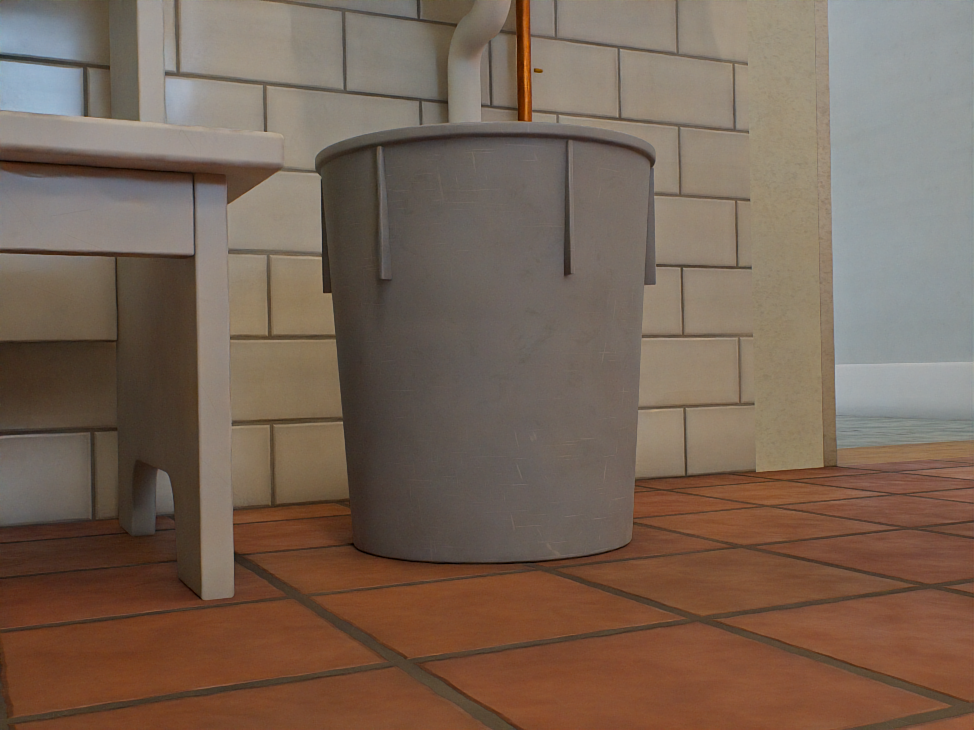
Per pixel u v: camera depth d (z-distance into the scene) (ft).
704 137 3.907
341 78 3.306
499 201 2.139
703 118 3.906
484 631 1.624
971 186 7.271
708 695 1.288
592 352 2.229
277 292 3.210
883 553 2.229
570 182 2.158
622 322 2.296
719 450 3.918
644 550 2.317
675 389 3.837
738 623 1.644
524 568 2.133
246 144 1.853
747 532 2.542
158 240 1.866
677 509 2.977
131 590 1.996
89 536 2.694
